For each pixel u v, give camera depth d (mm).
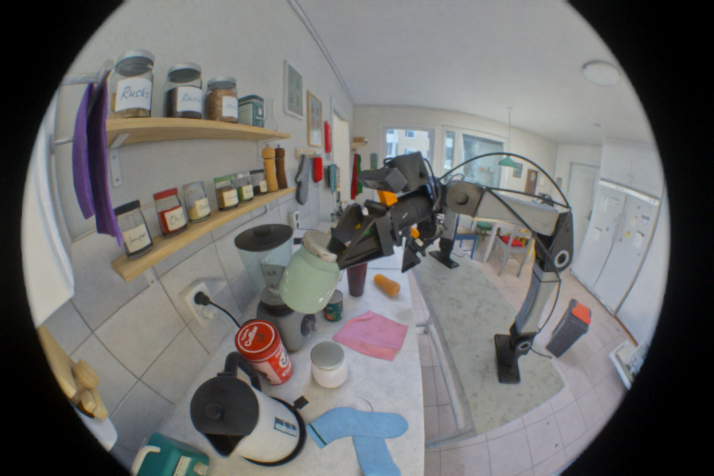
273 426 168
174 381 243
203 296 356
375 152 3189
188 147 333
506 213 238
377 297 688
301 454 192
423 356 1196
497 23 373
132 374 141
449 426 626
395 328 538
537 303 247
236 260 565
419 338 1371
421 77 1531
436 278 769
